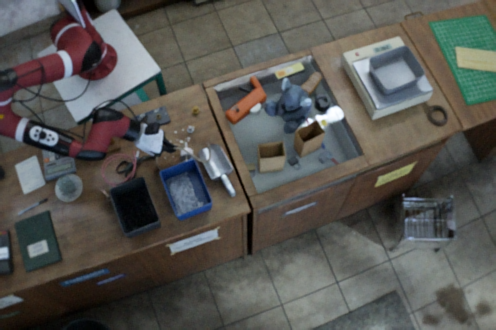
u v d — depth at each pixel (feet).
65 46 6.426
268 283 9.394
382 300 9.200
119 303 9.247
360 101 7.425
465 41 7.864
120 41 7.903
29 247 6.540
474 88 7.509
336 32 11.590
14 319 7.888
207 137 7.215
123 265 7.218
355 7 11.892
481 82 7.554
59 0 6.496
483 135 9.809
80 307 8.590
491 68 7.624
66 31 6.462
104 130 6.078
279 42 11.478
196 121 7.314
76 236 6.662
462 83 7.543
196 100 7.448
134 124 6.348
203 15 11.804
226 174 6.900
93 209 6.811
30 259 6.475
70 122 10.739
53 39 6.553
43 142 5.928
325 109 7.324
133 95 9.762
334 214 9.077
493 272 9.361
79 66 6.293
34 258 6.482
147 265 7.646
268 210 7.411
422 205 9.475
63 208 6.816
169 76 11.150
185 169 6.936
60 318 9.121
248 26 11.662
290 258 9.575
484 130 9.717
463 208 9.904
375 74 6.982
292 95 6.792
